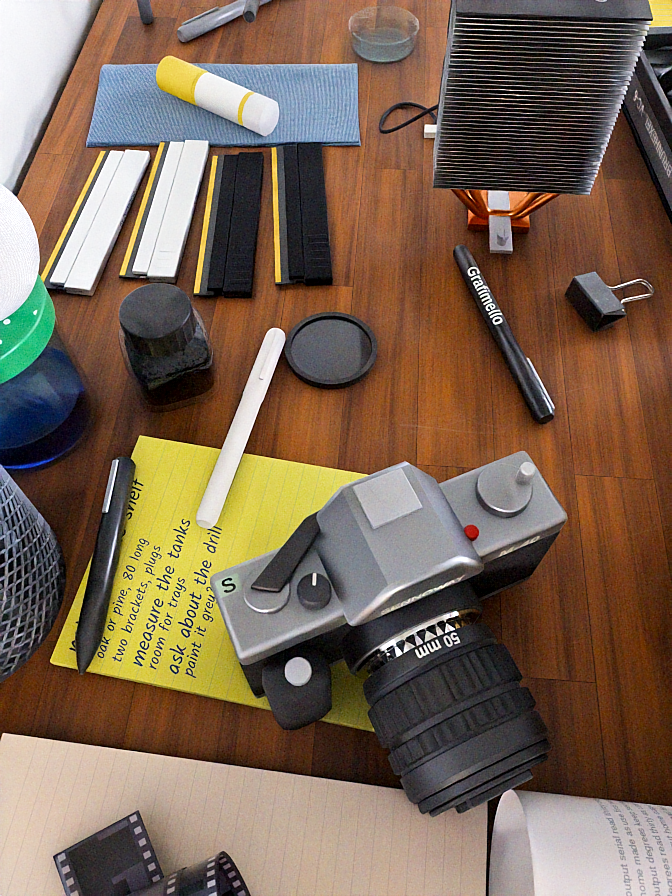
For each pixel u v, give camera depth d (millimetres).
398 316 448
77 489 388
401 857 291
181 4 631
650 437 402
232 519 373
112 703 332
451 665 272
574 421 408
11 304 304
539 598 356
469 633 283
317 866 290
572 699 331
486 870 296
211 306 454
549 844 250
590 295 432
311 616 273
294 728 309
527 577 351
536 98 392
